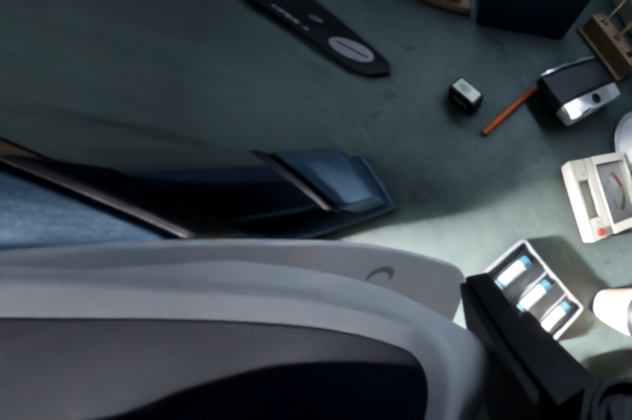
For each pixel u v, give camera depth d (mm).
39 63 181
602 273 371
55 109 179
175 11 201
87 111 181
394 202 220
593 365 326
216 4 209
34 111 177
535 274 307
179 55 196
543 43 385
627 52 436
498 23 326
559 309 304
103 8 193
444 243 251
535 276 307
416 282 77
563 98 332
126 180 157
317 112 212
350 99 224
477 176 290
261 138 197
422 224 240
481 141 301
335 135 213
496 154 311
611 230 359
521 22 338
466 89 269
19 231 143
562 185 361
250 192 174
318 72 219
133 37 193
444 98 277
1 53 180
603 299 325
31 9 186
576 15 354
